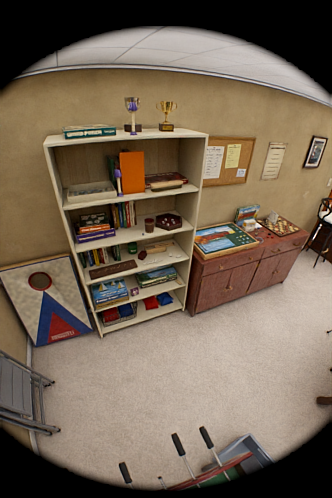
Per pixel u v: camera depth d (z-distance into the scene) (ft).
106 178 4.869
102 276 5.311
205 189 6.255
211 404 5.224
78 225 4.878
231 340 6.773
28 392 4.135
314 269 9.738
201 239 6.452
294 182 7.623
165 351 6.445
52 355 6.164
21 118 3.512
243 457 2.304
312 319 7.398
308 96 5.410
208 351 6.463
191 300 7.155
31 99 3.382
